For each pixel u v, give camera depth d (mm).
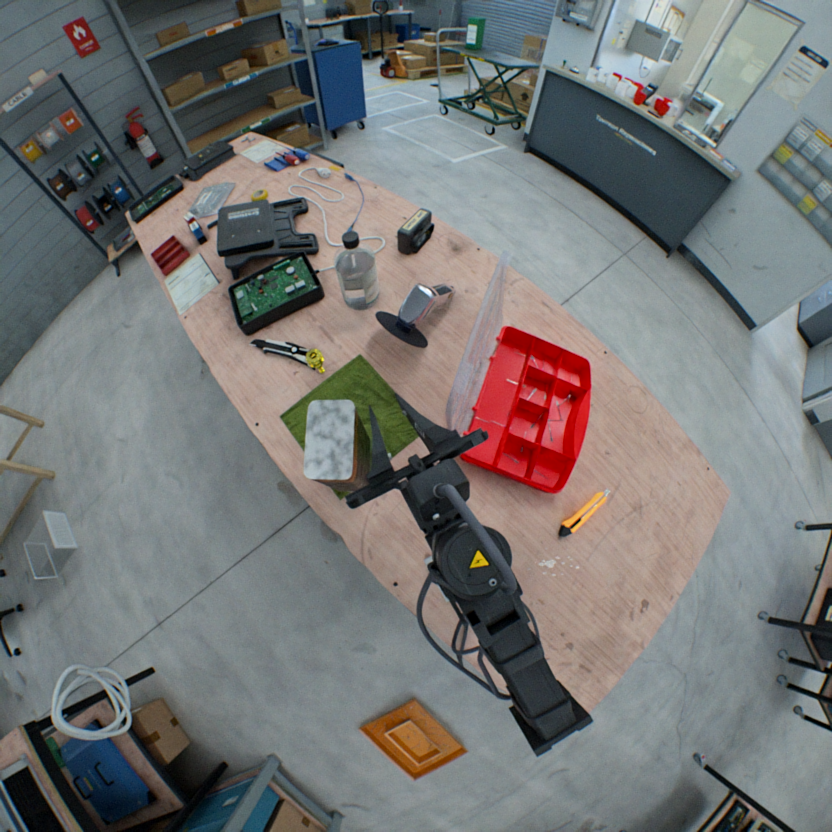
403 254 781
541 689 271
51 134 781
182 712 1013
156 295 1775
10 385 1592
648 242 1971
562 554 567
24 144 748
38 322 1652
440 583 307
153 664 1088
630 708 1036
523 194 2055
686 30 1430
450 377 676
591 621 522
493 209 1974
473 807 889
